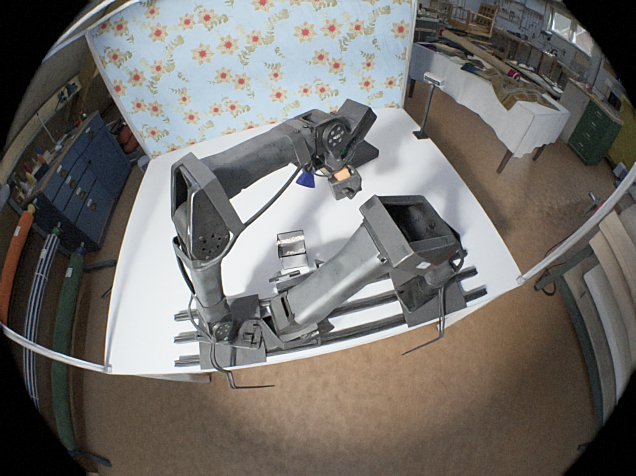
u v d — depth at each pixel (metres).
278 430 1.016
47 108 1.147
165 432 0.962
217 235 0.311
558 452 0.677
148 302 0.659
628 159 1.609
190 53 0.743
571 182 1.898
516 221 1.640
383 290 0.661
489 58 1.627
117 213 1.906
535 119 1.357
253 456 0.932
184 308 0.650
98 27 0.453
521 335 1.176
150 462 0.834
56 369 0.784
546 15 2.482
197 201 0.255
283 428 1.022
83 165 1.449
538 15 2.706
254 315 0.611
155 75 0.761
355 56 0.931
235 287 0.684
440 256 0.288
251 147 0.307
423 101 2.689
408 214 0.305
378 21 0.796
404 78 1.042
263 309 0.646
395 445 0.944
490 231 0.747
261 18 0.709
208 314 0.429
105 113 3.665
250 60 0.852
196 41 0.710
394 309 0.630
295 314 0.344
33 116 0.974
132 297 0.668
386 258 0.257
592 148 1.859
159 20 0.575
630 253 0.464
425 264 0.285
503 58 4.169
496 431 0.896
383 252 0.260
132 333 0.601
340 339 0.576
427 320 0.581
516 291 1.335
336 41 0.857
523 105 1.368
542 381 0.993
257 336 0.571
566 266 1.034
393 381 1.133
